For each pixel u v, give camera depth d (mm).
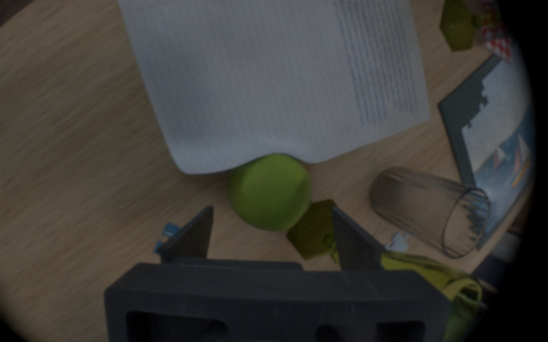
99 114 213
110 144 218
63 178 213
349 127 267
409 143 289
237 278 78
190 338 82
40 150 206
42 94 200
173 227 239
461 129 298
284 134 251
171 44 217
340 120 263
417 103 283
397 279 72
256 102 241
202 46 222
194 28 219
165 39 215
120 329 71
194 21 218
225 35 225
